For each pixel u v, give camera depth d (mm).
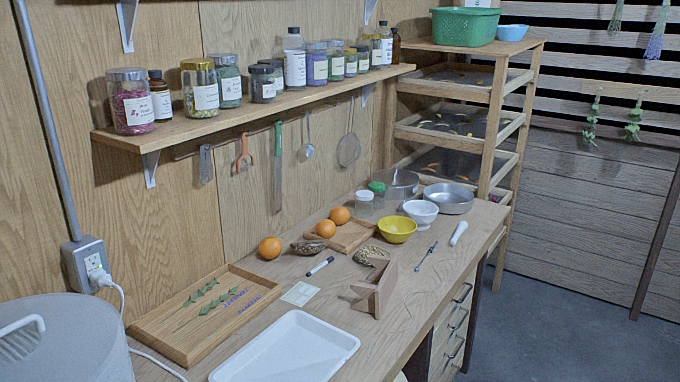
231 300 1281
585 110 2459
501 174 2205
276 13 1382
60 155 932
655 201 2422
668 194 2346
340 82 1512
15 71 850
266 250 1462
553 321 2588
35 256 957
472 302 2070
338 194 1937
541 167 2681
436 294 1344
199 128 1020
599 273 2702
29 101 881
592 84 2307
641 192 2447
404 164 2350
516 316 2623
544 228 2791
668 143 2233
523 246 2901
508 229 2638
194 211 1292
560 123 2466
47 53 887
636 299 2551
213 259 1400
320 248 1487
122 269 1140
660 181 2380
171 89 1138
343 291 1351
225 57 1123
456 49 1834
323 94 1383
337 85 1467
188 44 1148
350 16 1708
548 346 2408
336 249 1545
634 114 2208
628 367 2283
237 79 1162
